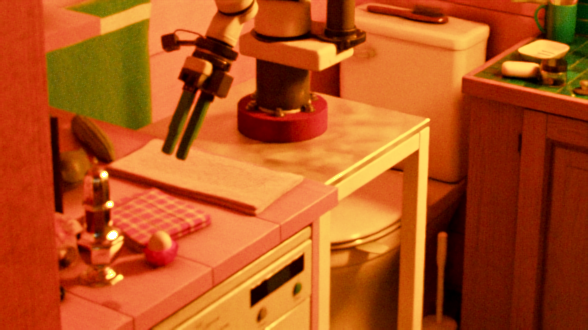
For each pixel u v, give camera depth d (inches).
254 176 77.67
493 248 112.09
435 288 132.48
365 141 87.52
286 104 87.29
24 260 51.49
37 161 51.29
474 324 115.04
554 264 108.61
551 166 106.80
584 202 105.49
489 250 112.36
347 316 117.72
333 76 136.26
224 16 73.27
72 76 94.35
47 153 51.75
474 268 113.63
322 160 83.90
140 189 76.00
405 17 126.04
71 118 87.18
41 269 52.49
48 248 52.69
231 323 70.58
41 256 52.37
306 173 81.67
